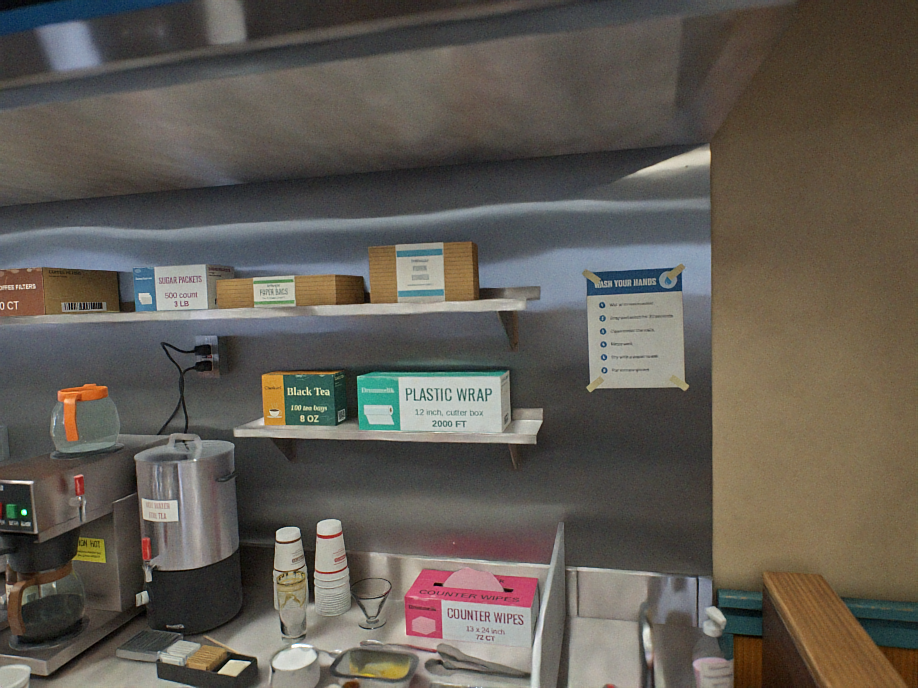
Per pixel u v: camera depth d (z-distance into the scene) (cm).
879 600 135.4
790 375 137.3
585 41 81.1
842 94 130.8
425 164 151.1
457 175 152.0
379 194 157.3
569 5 70.0
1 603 158.4
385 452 161.9
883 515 134.7
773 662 128.5
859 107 130.2
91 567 152.0
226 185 167.7
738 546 142.6
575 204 145.6
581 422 149.0
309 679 124.5
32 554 134.2
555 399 150.1
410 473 160.6
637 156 141.5
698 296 140.5
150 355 177.6
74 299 161.4
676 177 139.8
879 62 128.7
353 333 161.7
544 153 143.6
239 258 168.3
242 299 144.1
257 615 156.4
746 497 141.4
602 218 144.4
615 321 145.1
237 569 157.0
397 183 155.9
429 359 157.2
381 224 157.7
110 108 101.1
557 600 128.6
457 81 94.5
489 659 134.0
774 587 129.2
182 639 143.8
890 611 132.1
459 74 91.6
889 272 131.1
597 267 145.4
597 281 145.4
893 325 131.6
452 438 139.8
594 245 145.3
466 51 83.2
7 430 192.5
